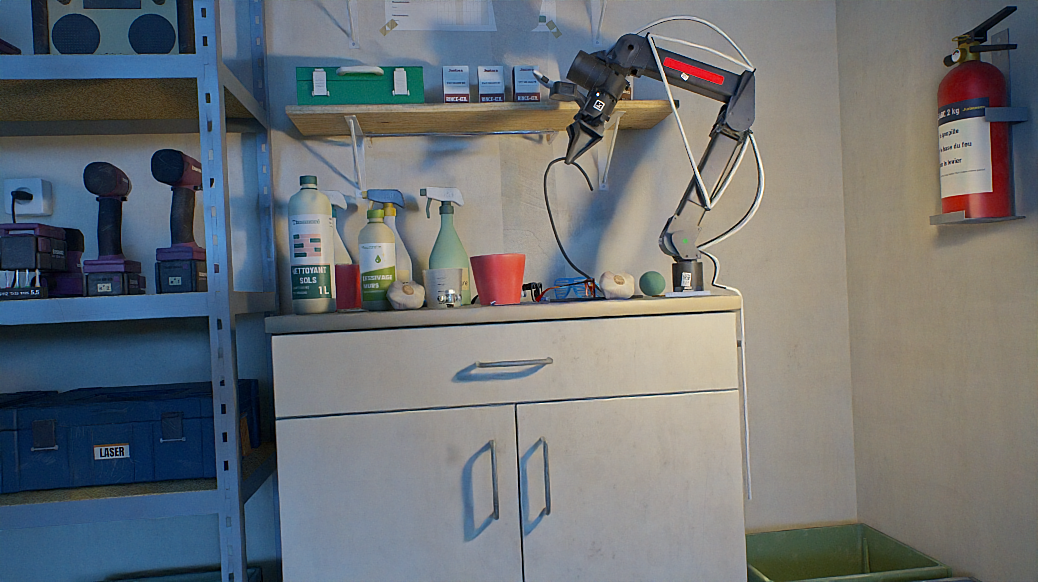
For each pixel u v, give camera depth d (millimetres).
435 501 1300
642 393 1344
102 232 1317
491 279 1359
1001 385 1390
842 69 1861
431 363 1299
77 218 1667
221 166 1271
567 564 1328
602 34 1808
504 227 1780
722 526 1362
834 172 1880
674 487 1351
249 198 1711
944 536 1567
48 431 1297
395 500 1292
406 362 1294
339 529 1281
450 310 1288
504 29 1779
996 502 1417
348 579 1283
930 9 1534
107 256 1320
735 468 1365
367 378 1286
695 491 1356
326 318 1263
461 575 1306
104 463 1319
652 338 1346
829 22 1877
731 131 1423
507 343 1315
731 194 1848
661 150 1826
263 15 1675
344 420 1281
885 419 1751
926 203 1573
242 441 1458
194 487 1293
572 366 1328
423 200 1758
